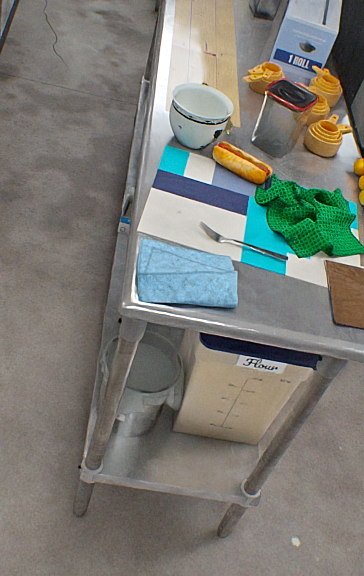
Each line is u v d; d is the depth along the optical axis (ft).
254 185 5.272
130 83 11.963
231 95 6.249
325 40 6.634
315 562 6.356
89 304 7.980
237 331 4.168
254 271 4.548
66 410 6.871
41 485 6.236
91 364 7.361
